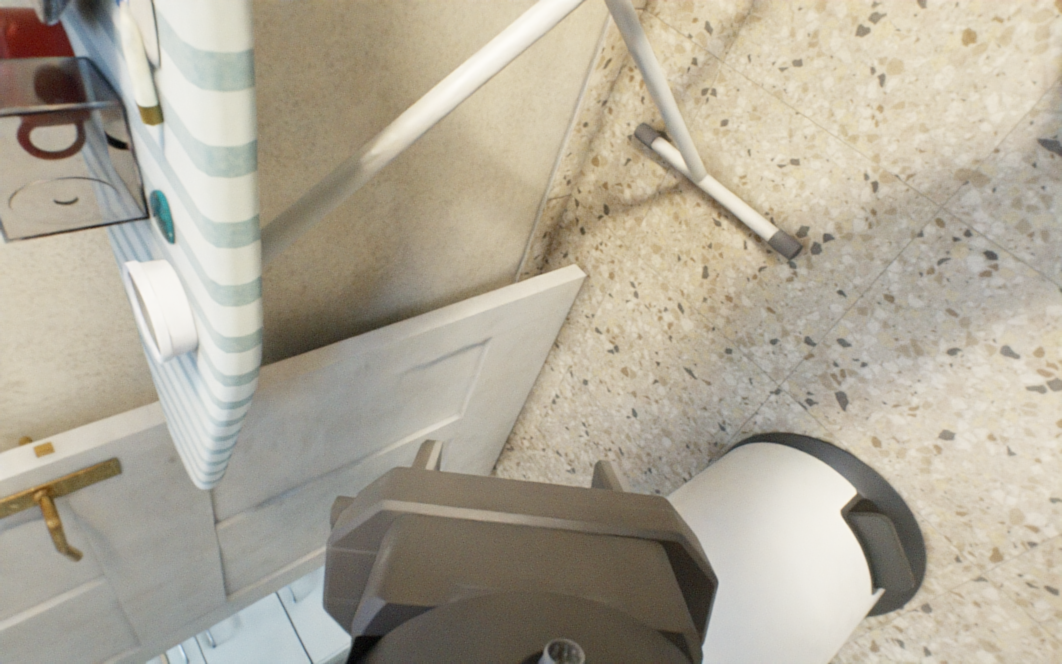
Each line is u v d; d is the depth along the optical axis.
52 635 1.144
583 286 1.429
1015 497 0.884
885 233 0.907
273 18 0.732
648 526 0.190
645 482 1.475
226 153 0.281
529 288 1.313
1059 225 0.756
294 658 3.026
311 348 1.208
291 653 3.037
